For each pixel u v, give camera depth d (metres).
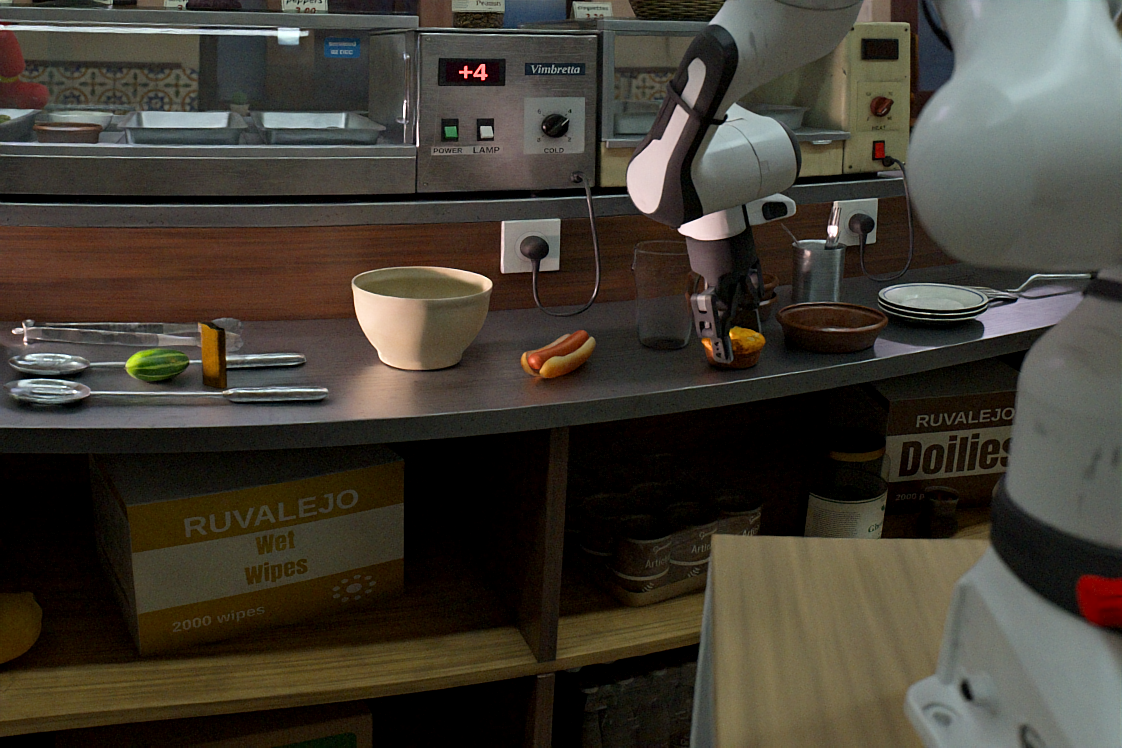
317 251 1.254
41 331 1.068
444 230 1.298
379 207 1.278
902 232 1.487
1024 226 0.345
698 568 1.089
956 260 1.515
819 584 0.526
